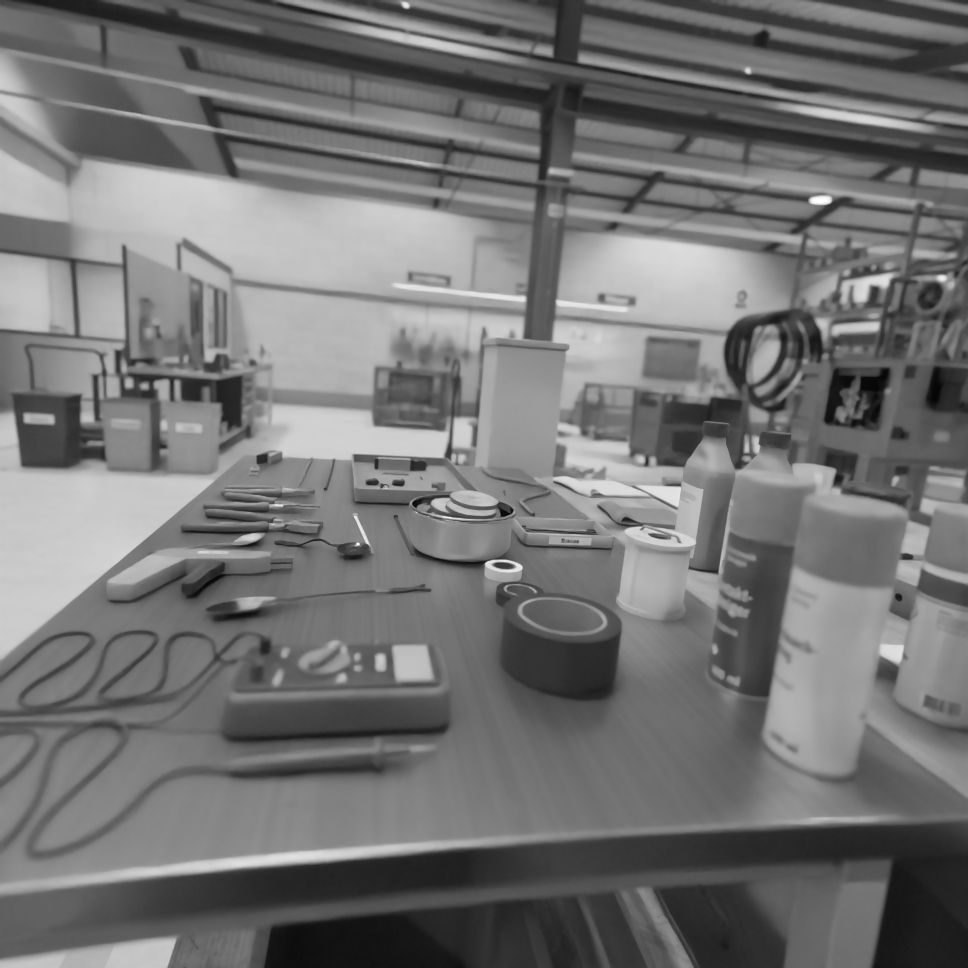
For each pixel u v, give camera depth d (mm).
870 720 581
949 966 594
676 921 1133
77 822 361
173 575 711
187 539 863
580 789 418
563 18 8211
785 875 464
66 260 8391
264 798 387
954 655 573
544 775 429
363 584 748
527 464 1761
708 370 13622
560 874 380
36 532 3565
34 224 8252
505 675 559
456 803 395
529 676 542
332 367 12353
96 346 8657
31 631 2427
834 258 12294
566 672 531
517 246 12560
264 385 12182
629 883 439
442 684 472
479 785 413
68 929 327
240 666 476
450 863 364
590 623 605
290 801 386
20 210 9539
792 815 414
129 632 582
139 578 660
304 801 387
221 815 372
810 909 495
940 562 576
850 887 467
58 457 5157
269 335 12017
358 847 355
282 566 768
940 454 4618
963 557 561
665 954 1073
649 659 616
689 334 13633
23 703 462
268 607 662
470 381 12928
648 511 1351
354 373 12455
